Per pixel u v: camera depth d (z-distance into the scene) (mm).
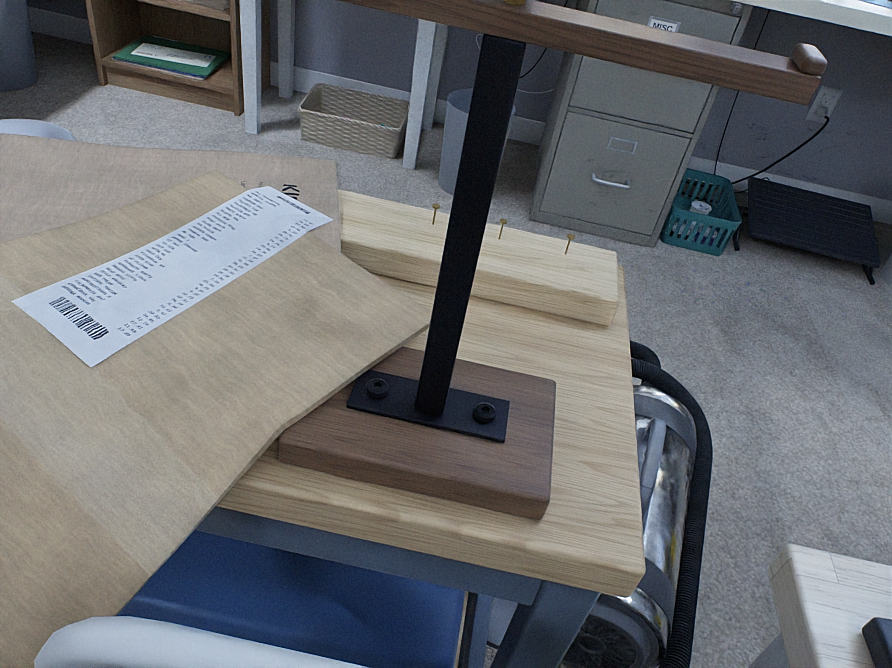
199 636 271
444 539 355
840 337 1908
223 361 378
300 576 586
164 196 472
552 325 487
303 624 556
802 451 1542
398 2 245
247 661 266
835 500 1448
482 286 490
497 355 454
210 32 2402
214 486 340
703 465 1221
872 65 2199
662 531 1003
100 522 340
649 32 248
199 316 399
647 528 991
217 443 349
